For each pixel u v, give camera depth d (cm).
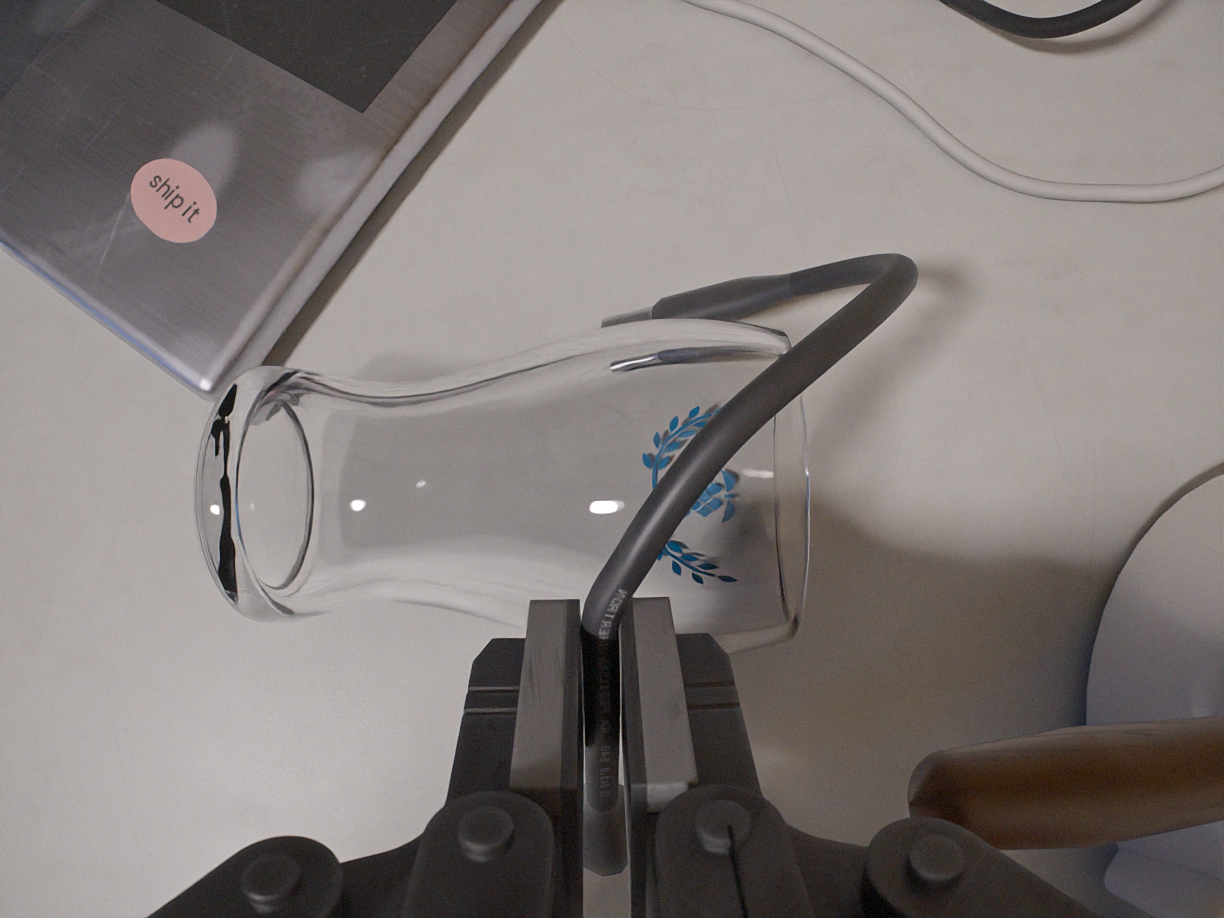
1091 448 18.7
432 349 19.0
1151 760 9.4
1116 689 15.8
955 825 7.3
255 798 17.4
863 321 10.5
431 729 17.6
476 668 10.4
